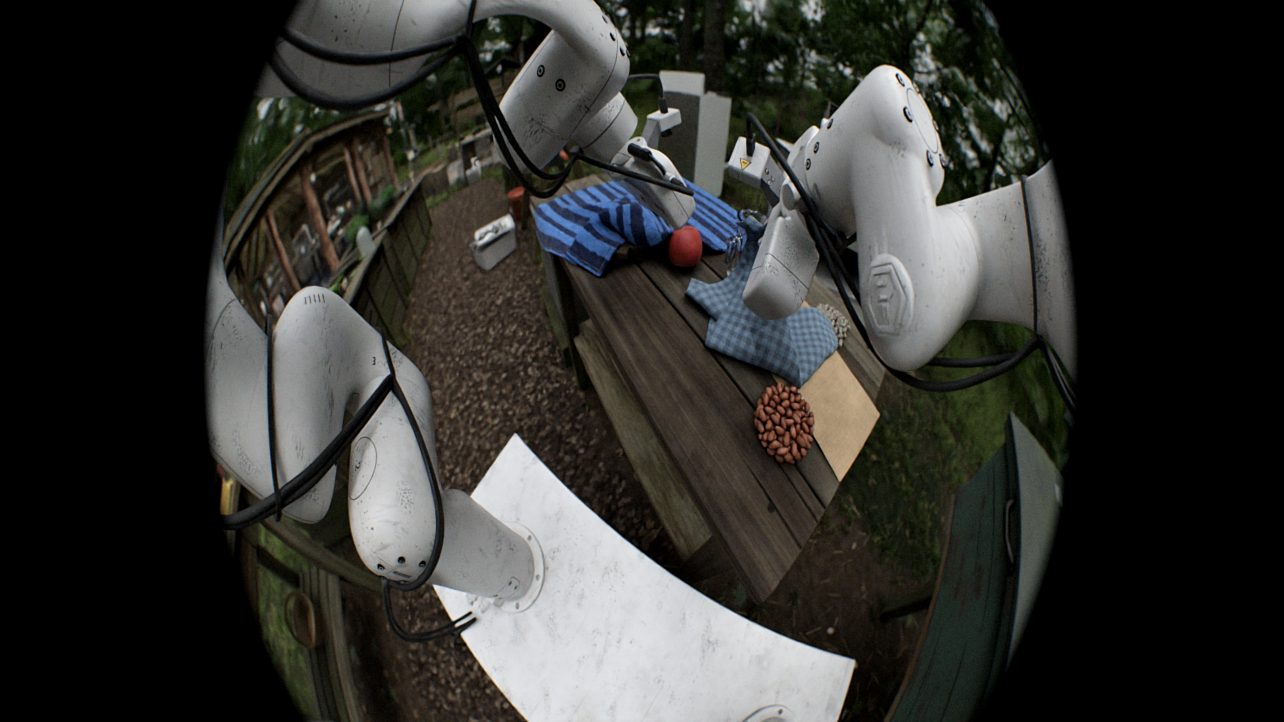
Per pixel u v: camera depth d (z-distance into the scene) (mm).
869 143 85
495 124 125
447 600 275
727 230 544
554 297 1332
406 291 1726
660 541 851
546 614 298
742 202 2625
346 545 558
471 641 247
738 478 250
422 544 119
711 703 222
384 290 1253
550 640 276
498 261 1898
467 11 62
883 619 505
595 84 146
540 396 1192
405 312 1596
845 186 121
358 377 131
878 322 104
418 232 2133
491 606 290
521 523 376
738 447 270
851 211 130
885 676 342
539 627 285
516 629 277
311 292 75
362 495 91
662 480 706
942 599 141
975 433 751
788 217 208
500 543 246
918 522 675
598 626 296
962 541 161
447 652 507
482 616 277
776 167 211
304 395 55
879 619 514
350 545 571
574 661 262
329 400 81
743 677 240
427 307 1612
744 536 216
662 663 265
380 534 91
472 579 188
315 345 72
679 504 667
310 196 1201
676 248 416
